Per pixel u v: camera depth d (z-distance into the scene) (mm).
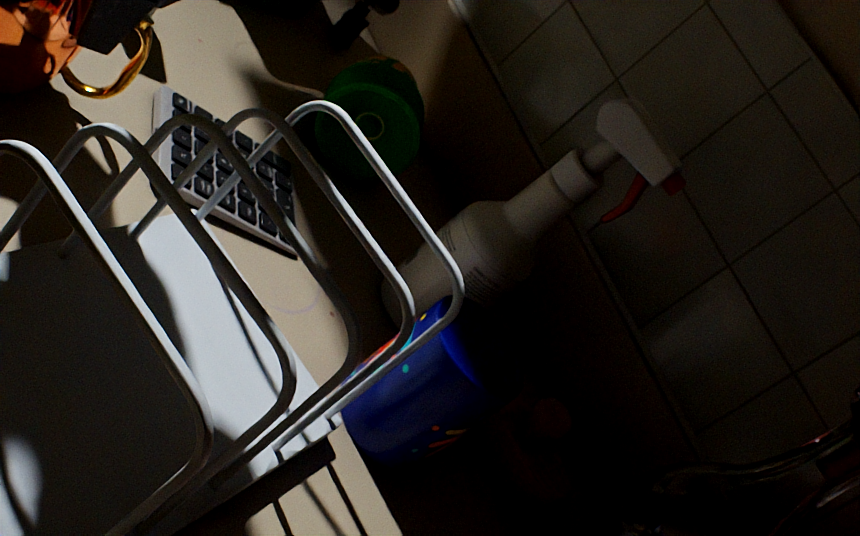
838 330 765
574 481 863
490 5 1011
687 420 832
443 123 1017
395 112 849
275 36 940
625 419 855
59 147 648
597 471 866
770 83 820
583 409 881
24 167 616
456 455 763
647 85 890
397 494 688
